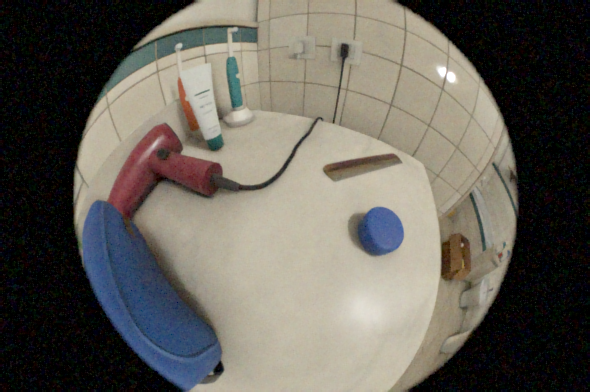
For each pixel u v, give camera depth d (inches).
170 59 3.19
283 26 6.50
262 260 4.29
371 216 4.44
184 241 4.38
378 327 2.67
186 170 4.63
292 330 2.89
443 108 6.00
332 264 4.25
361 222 4.72
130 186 3.74
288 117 11.45
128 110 2.78
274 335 2.75
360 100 11.62
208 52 5.83
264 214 5.36
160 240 4.19
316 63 10.12
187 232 4.64
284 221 5.21
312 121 10.98
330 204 5.73
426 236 4.66
